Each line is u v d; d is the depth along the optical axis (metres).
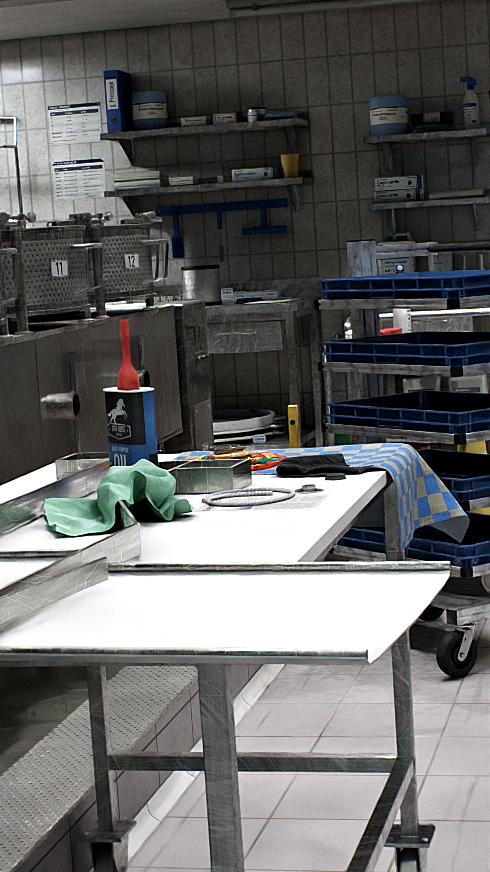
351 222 9.116
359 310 5.278
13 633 1.773
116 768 3.280
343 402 5.231
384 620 1.733
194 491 2.692
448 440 4.749
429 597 1.821
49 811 3.239
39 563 2.145
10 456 4.415
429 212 9.018
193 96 9.219
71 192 9.434
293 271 9.217
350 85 9.027
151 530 2.380
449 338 5.290
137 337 5.553
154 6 8.455
